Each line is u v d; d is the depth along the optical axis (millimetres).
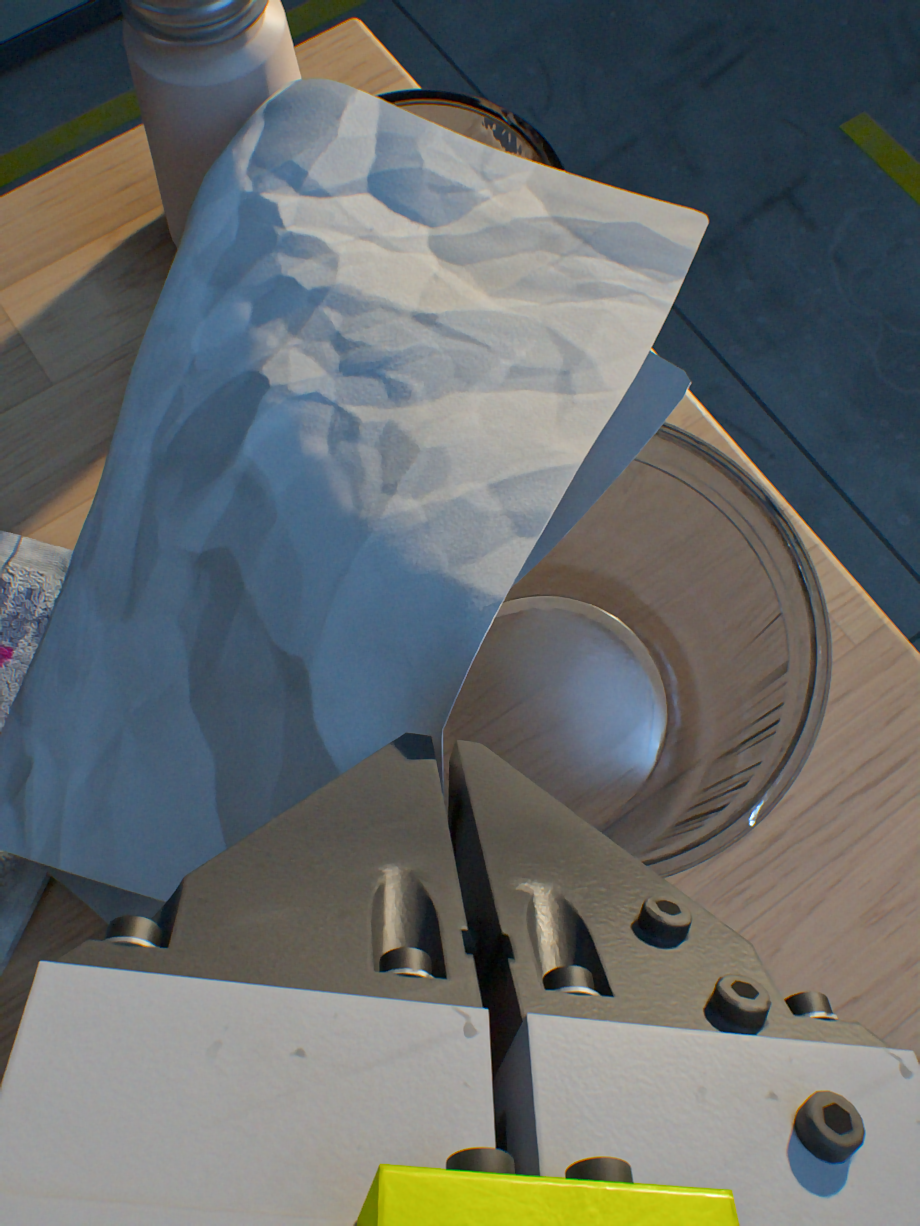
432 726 168
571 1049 101
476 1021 101
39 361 352
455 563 177
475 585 169
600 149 1465
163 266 364
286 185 261
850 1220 94
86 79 1503
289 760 189
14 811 245
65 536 331
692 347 1359
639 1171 93
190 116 295
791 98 1498
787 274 1398
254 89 292
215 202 265
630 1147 95
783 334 1367
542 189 267
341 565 195
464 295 236
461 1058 98
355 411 218
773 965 290
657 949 121
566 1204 78
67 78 1504
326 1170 87
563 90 1500
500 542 174
